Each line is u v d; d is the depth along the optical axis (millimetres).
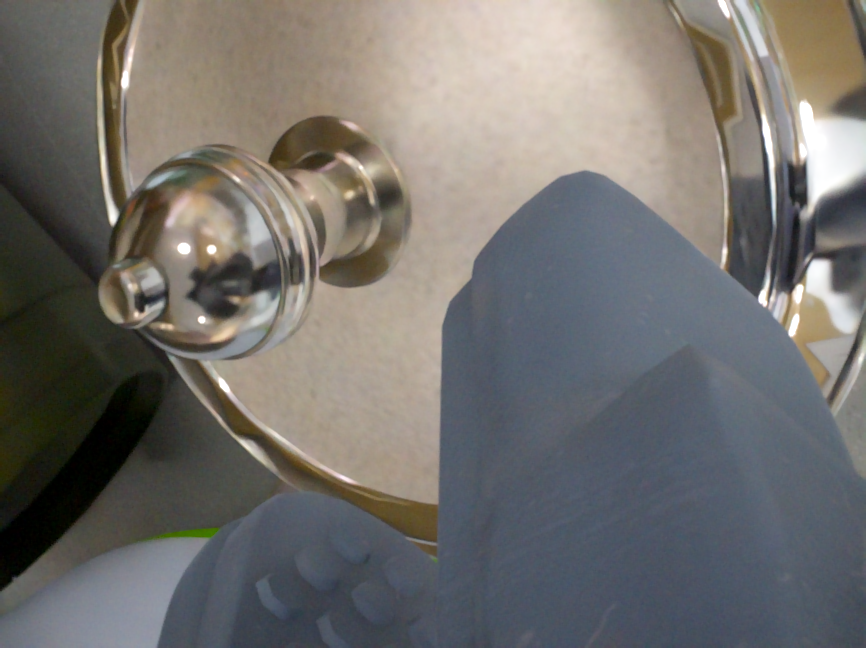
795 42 97
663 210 101
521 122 101
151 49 124
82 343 227
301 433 130
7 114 267
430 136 103
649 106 99
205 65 118
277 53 110
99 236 263
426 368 114
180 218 88
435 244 106
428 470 123
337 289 113
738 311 64
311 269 93
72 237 267
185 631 68
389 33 104
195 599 70
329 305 115
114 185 133
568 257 57
